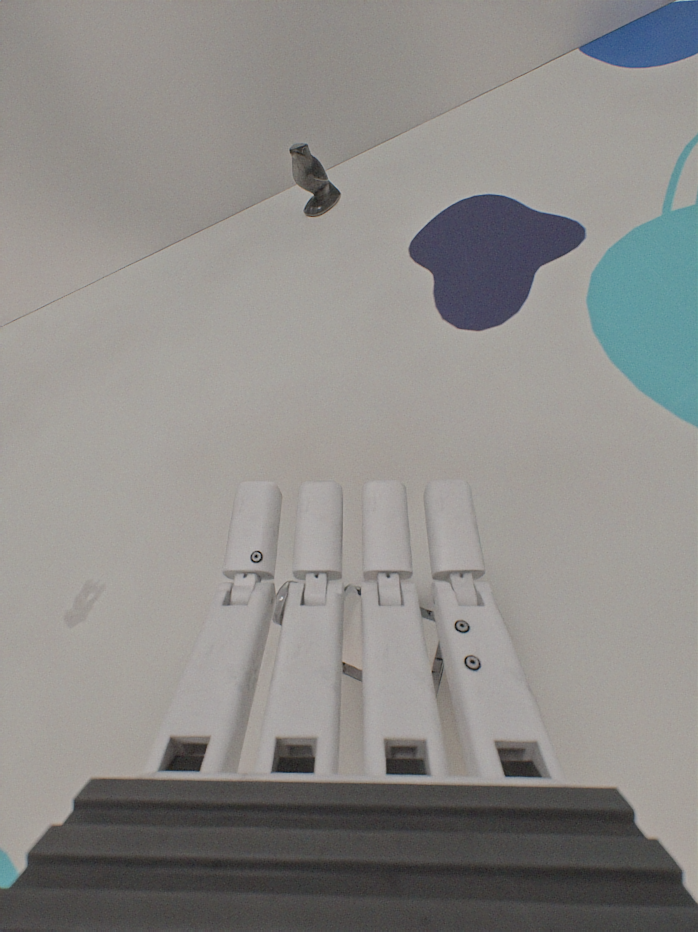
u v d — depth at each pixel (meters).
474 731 0.072
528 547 0.170
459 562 0.104
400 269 0.284
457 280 0.263
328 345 0.264
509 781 0.056
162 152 0.335
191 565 0.208
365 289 0.283
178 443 0.254
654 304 0.215
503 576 0.167
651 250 0.234
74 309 0.378
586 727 0.137
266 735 0.071
